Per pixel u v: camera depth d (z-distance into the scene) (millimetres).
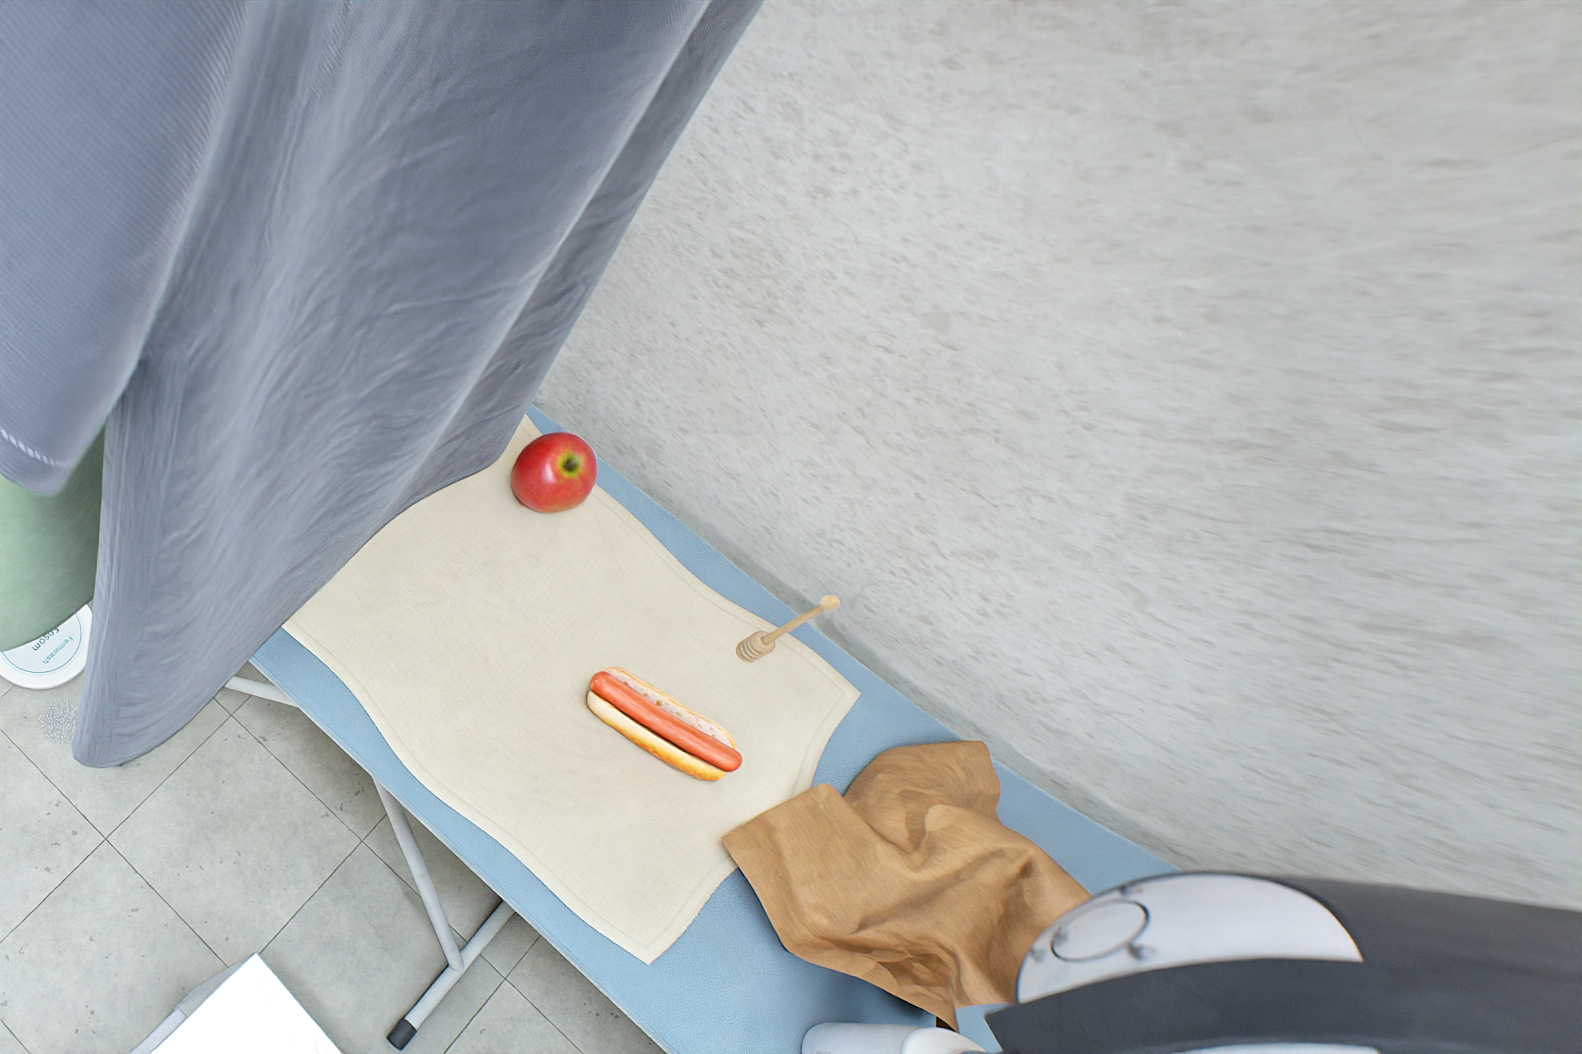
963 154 642
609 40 353
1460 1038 264
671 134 583
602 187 595
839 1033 732
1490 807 760
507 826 811
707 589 896
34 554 682
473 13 325
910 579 848
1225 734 792
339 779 1723
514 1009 1605
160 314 308
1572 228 584
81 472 653
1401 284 607
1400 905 289
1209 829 853
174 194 238
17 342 252
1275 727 773
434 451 812
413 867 1407
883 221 686
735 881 805
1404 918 285
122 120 217
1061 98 609
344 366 487
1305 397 644
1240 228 611
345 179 354
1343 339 625
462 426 805
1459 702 722
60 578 752
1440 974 272
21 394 262
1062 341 672
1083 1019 295
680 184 763
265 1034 773
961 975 785
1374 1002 270
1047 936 327
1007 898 756
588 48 354
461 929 1645
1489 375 619
